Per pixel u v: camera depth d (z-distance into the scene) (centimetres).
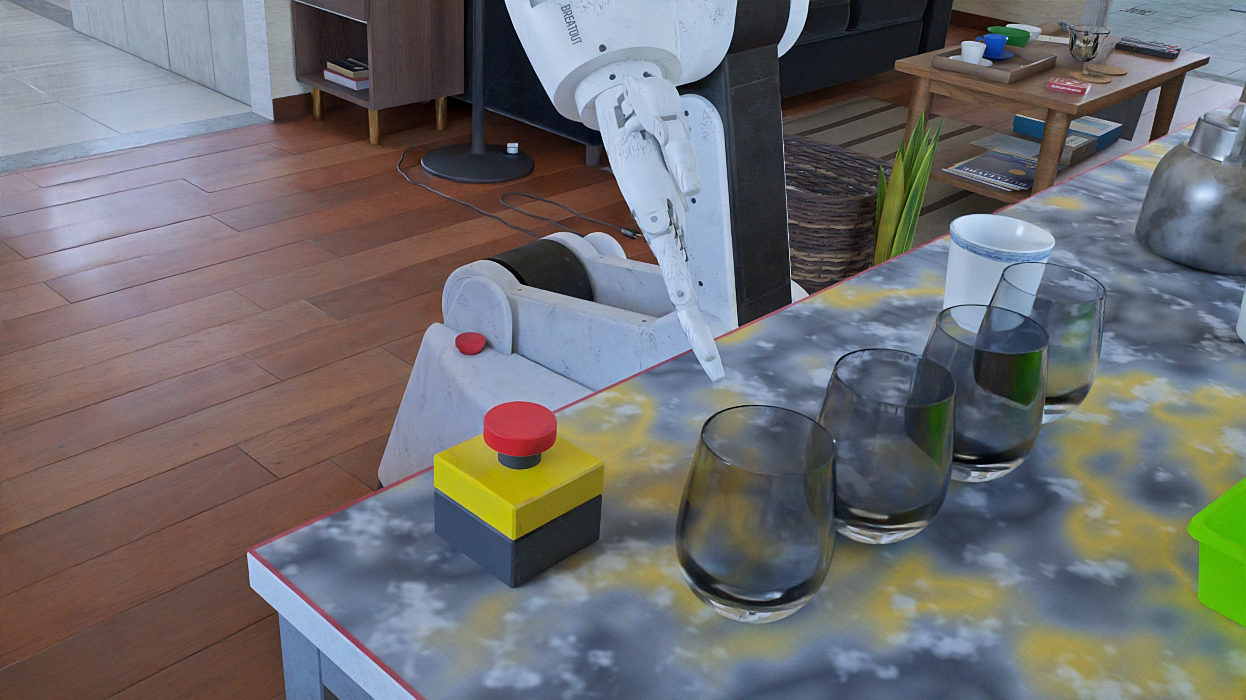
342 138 353.3
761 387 84.3
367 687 58.5
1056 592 65.3
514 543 61.2
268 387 218.9
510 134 367.4
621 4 67.8
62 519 179.5
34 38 436.5
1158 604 64.9
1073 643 61.6
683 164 58.4
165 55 406.8
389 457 170.4
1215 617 64.2
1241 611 63.3
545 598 62.1
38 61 408.4
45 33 444.2
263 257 271.7
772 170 136.5
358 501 68.9
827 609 62.8
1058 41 338.8
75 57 416.1
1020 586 65.6
